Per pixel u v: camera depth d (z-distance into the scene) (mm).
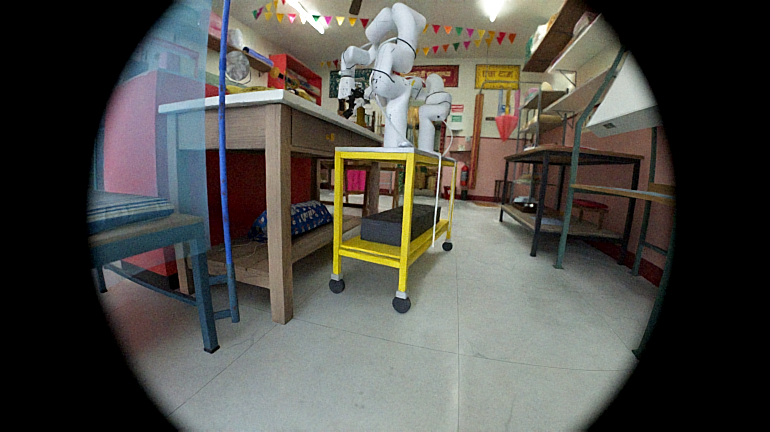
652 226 1320
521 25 3387
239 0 3027
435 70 4950
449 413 554
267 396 570
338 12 3447
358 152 966
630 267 1509
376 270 1388
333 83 5532
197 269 641
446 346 800
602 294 1160
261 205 1507
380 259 988
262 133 782
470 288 1224
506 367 704
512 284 1281
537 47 2836
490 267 1511
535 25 3320
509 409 559
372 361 722
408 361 728
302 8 3286
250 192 1410
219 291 1051
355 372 676
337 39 4299
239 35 3303
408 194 901
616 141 1774
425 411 560
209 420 476
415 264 1506
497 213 3628
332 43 4458
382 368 696
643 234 1352
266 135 766
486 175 5021
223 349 712
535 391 609
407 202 907
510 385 635
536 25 3315
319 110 901
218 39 2962
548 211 2350
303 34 4114
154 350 650
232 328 816
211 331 684
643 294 1129
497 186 4998
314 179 1945
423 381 654
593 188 1171
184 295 697
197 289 654
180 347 688
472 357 749
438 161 1207
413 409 565
